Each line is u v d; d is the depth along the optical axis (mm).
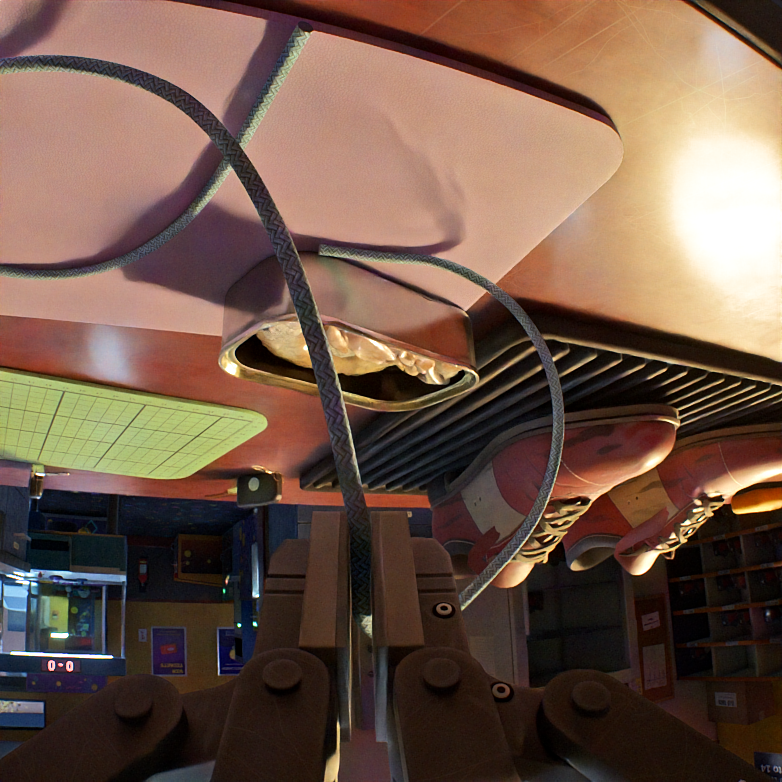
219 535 8173
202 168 161
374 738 2460
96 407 347
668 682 3204
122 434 402
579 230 209
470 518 473
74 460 465
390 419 381
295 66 130
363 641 2502
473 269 224
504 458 407
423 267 221
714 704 3033
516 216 193
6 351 271
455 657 77
